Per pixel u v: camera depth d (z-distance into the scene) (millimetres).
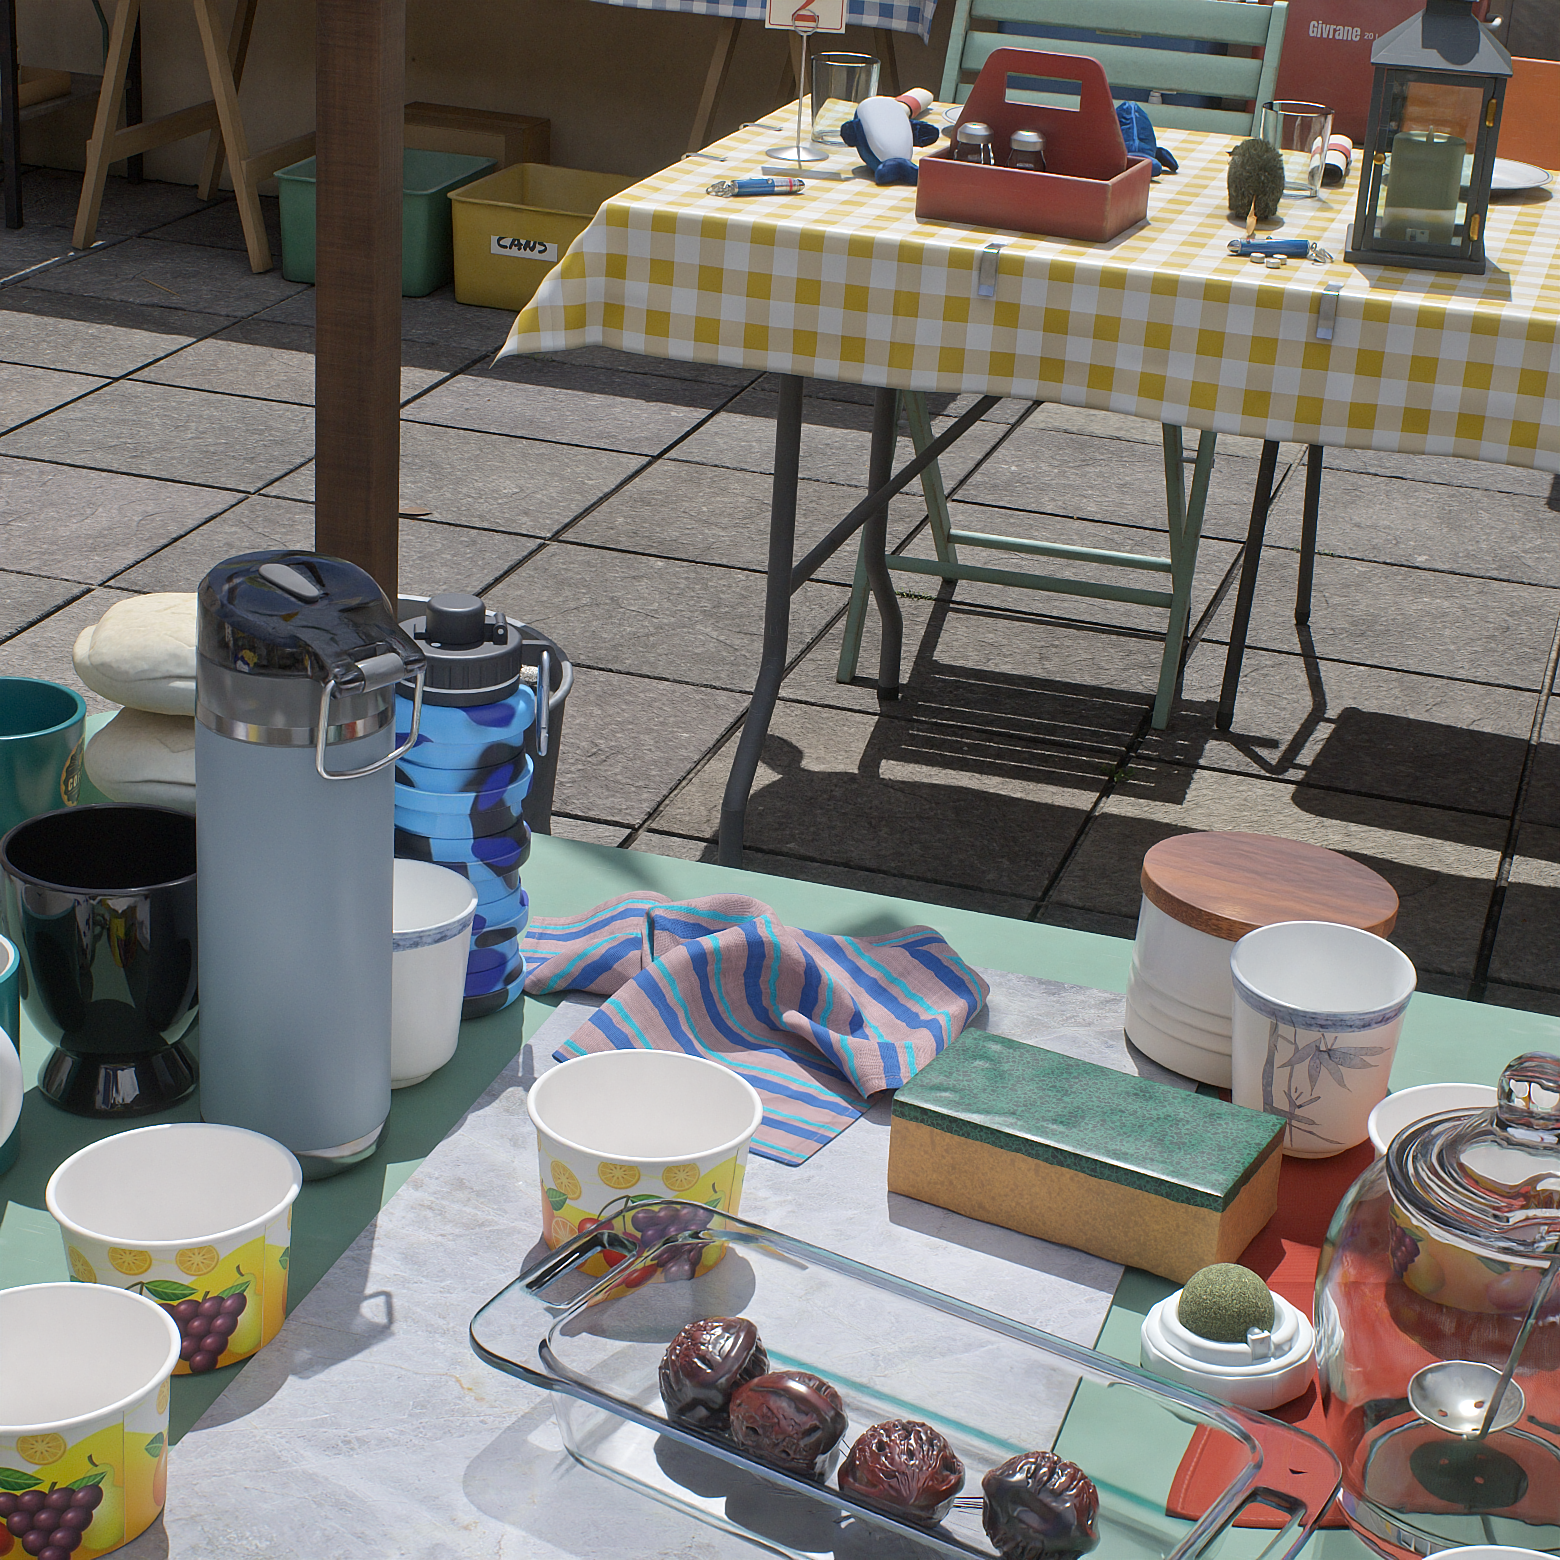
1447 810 3716
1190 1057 1419
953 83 4068
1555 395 2868
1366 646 4254
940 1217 1298
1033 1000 1495
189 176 6575
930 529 4629
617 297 3111
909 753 3785
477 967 1437
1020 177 3062
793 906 1587
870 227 3056
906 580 4402
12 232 6056
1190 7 4027
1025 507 4763
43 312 5505
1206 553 4601
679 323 3098
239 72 6322
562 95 6264
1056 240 3053
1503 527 4812
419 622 1417
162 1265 1138
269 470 4708
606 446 4936
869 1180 1323
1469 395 2889
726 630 4160
